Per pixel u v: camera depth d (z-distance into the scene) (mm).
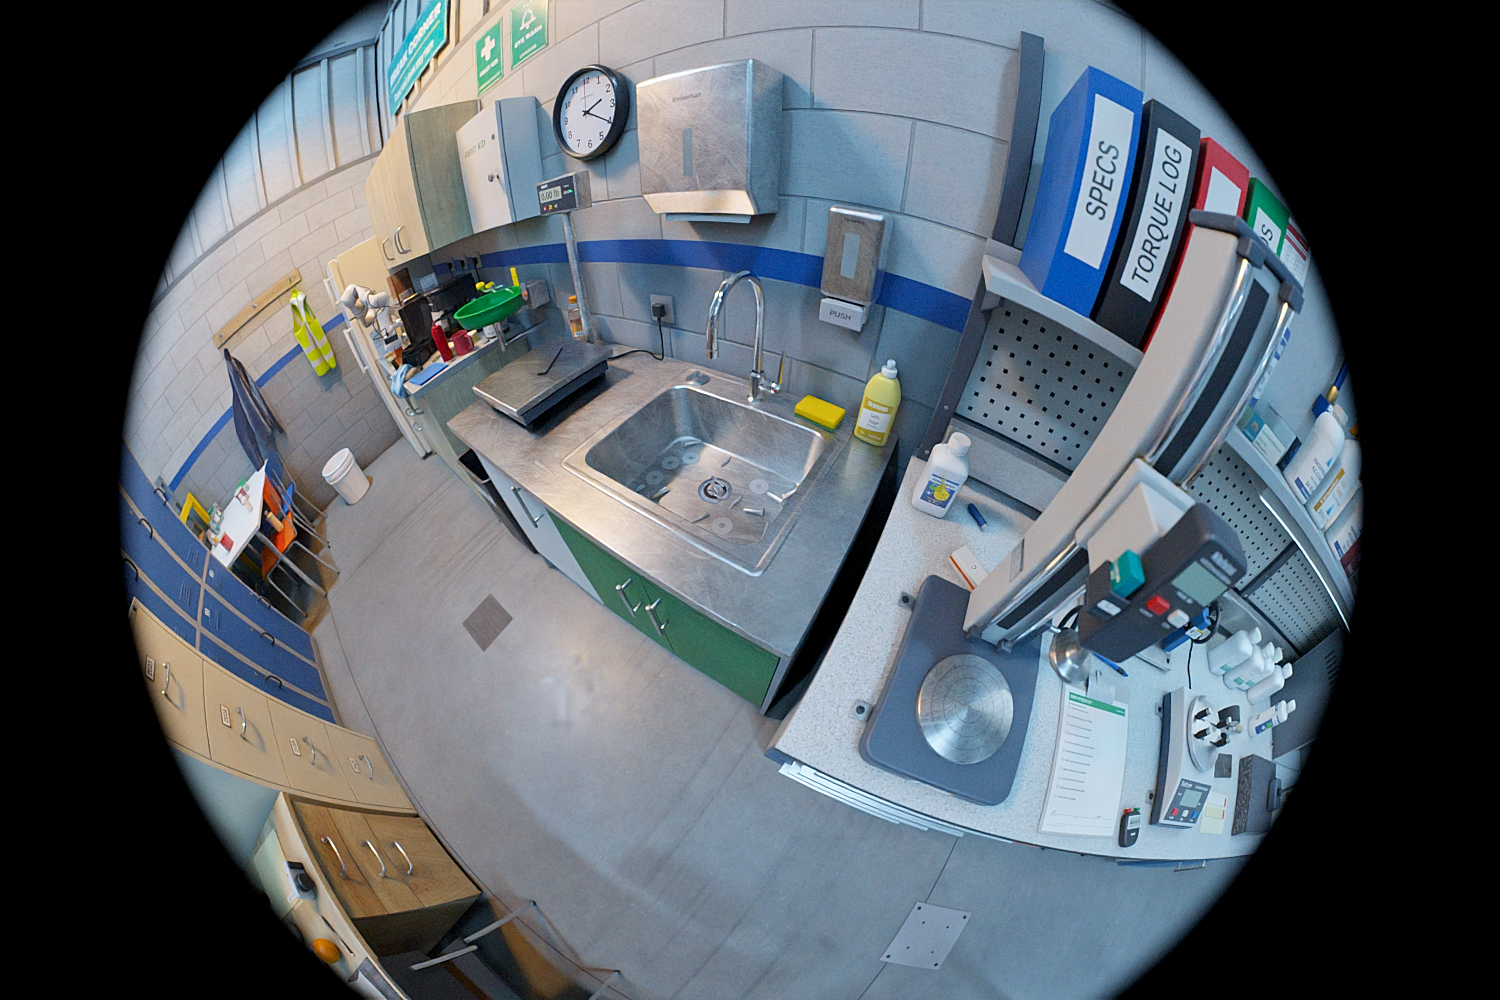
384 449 2252
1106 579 183
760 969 545
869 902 714
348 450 1751
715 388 982
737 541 863
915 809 361
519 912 549
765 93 392
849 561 1311
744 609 572
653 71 452
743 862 857
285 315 971
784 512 699
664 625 911
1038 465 617
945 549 657
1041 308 283
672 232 793
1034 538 376
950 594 544
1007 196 360
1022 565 382
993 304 373
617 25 345
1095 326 251
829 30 277
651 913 697
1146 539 165
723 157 492
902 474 941
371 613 1333
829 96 398
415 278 1493
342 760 600
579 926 613
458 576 1555
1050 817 297
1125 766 305
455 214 860
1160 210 115
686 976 514
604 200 797
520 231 1027
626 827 922
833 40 294
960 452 596
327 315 1314
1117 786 286
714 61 403
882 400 744
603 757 1093
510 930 524
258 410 982
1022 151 286
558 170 766
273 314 868
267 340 902
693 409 1033
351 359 1669
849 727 453
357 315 1071
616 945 581
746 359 972
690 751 1135
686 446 1082
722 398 953
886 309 679
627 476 970
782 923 684
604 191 774
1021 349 537
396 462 2157
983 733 380
